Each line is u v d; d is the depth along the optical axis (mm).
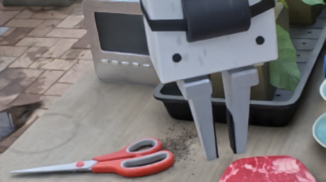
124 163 948
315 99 1040
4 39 3759
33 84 3239
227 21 453
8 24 3942
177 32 466
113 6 1104
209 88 491
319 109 1014
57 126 1077
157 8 457
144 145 992
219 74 1010
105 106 1111
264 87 997
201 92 491
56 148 1023
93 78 1201
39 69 3362
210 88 492
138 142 987
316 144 939
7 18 4024
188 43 471
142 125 1045
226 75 504
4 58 3540
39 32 3767
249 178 864
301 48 1183
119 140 1018
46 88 3184
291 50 1029
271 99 1043
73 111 1111
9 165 1000
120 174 937
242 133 523
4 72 3390
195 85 488
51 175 964
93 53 1169
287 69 1028
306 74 1012
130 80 1158
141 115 1071
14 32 3823
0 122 2965
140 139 990
